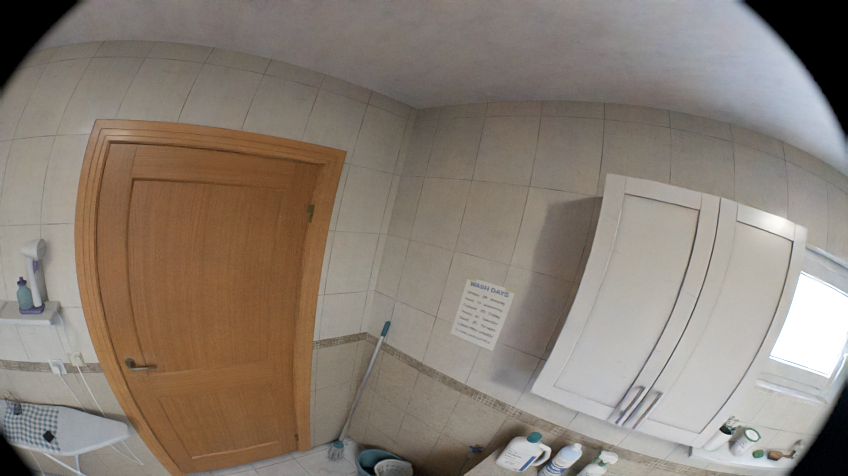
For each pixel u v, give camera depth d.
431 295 1.345
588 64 0.569
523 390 1.035
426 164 1.353
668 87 0.490
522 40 0.549
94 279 0.620
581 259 0.915
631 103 0.706
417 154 1.388
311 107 1.017
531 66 0.696
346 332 1.547
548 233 0.993
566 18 0.378
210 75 0.681
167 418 0.887
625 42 0.380
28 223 0.352
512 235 1.088
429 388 1.352
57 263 0.489
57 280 0.495
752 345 0.321
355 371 1.689
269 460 1.371
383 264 1.547
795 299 0.357
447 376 1.283
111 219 0.639
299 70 0.902
